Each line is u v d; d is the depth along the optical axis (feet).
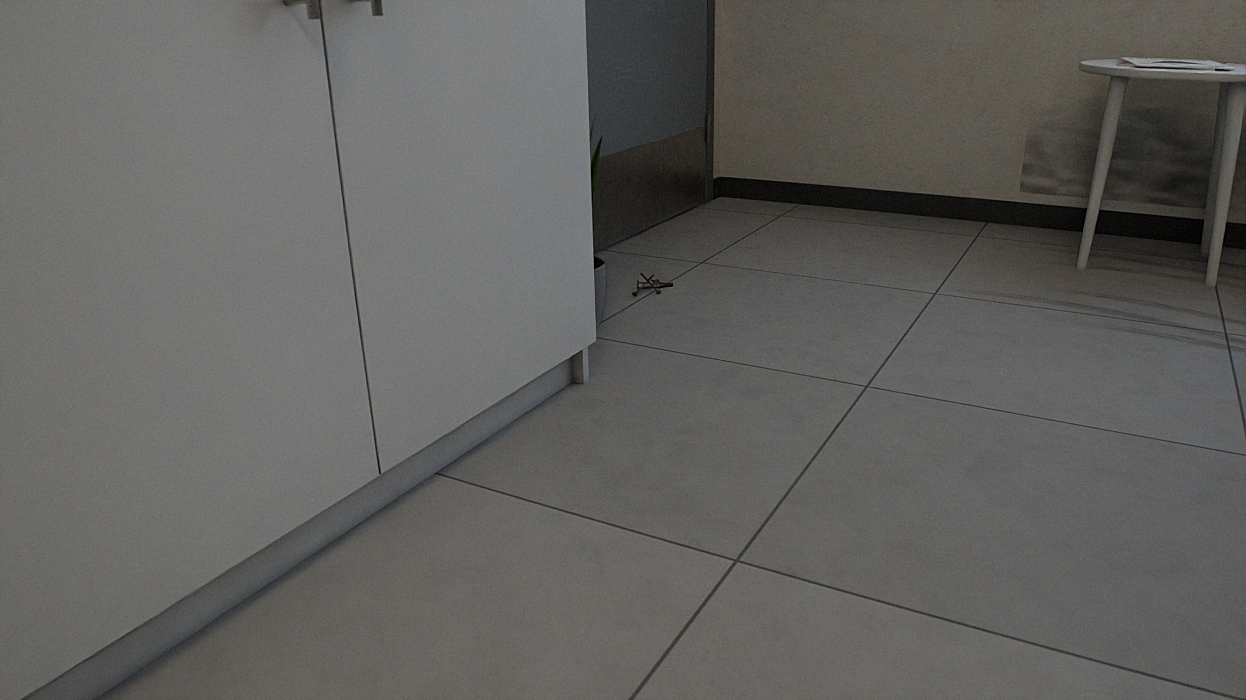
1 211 2.323
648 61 8.322
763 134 9.822
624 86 8.014
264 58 2.976
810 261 7.726
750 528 3.874
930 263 7.602
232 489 3.150
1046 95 8.309
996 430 4.676
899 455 4.451
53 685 2.804
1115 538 3.712
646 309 6.627
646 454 4.527
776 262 7.717
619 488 4.219
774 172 9.904
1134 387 5.136
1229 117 6.477
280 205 3.139
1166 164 7.994
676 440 4.663
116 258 2.635
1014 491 4.096
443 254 3.956
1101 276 7.171
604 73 7.685
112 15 2.496
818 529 3.852
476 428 4.629
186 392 2.924
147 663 3.109
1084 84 8.118
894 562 3.610
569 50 4.549
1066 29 8.043
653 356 5.759
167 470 2.905
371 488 4.004
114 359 2.681
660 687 2.983
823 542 3.759
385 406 3.785
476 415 4.611
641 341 6.014
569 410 5.031
